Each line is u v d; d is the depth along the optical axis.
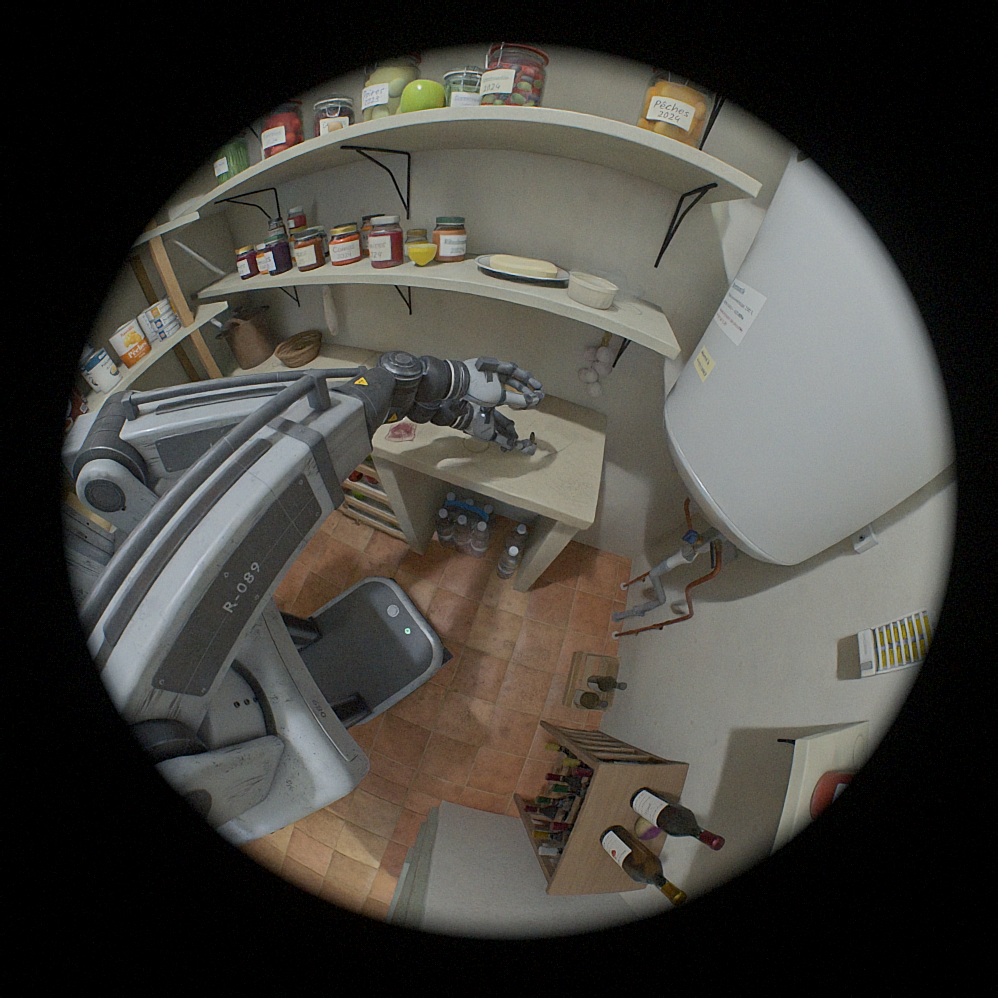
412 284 0.412
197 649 0.092
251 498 0.138
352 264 0.452
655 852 0.285
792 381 0.209
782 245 0.155
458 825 0.571
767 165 0.154
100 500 0.096
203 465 0.114
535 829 0.516
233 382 0.225
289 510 0.175
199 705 0.084
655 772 0.443
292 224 0.418
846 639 0.245
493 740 0.934
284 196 0.392
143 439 0.141
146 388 0.438
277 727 0.150
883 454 0.133
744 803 0.230
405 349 0.855
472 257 0.513
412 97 0.132
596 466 0.708
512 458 0.681
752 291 0.229
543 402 0.817
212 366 0.538
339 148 0.209
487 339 0.754
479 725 0.968
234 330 0.613
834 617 0.296
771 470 0.272
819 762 0.107
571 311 0.389
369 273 0.403
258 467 0.154
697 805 0.328
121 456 0.115
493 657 1.156
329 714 0.210
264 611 0.234
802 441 0.220
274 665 0.191
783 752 0.241
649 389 0.715
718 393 0.328
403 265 0.440
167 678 0.064
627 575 1.466
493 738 0.940
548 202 0.403
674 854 0.252
